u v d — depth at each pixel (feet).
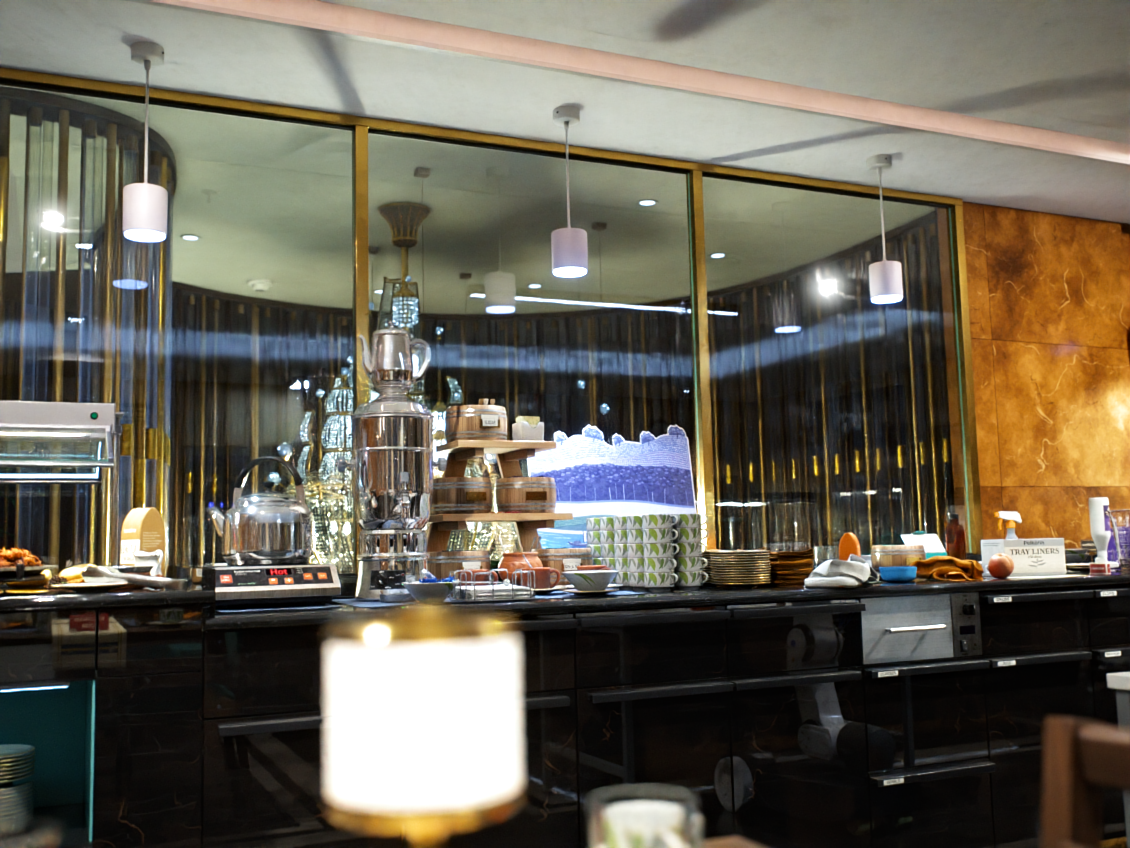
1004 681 11.225
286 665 8.376
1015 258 15.622
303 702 8.398
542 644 9.234
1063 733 2.899
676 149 13.039
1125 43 10.709
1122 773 2.744
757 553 10.655
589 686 9.367
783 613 10.116
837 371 18.741
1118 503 15.944
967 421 14.852
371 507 9.840
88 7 9.322
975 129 12.903
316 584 9.159
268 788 8.230
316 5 9.805
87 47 10.057
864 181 14.379
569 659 9.319
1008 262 15.558
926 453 16.381
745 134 12.607
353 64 10.541
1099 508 13.958
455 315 22.516
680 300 21.438
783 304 19.968
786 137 12.732
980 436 15.009
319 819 8.356
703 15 9.934
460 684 1.514
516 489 11.103
